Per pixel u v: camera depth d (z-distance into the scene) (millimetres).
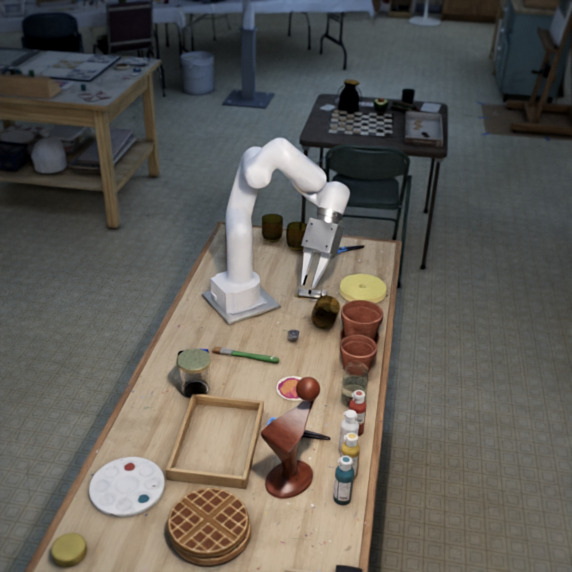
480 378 3380
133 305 3815
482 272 4151
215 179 5105
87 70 4463
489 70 7346
